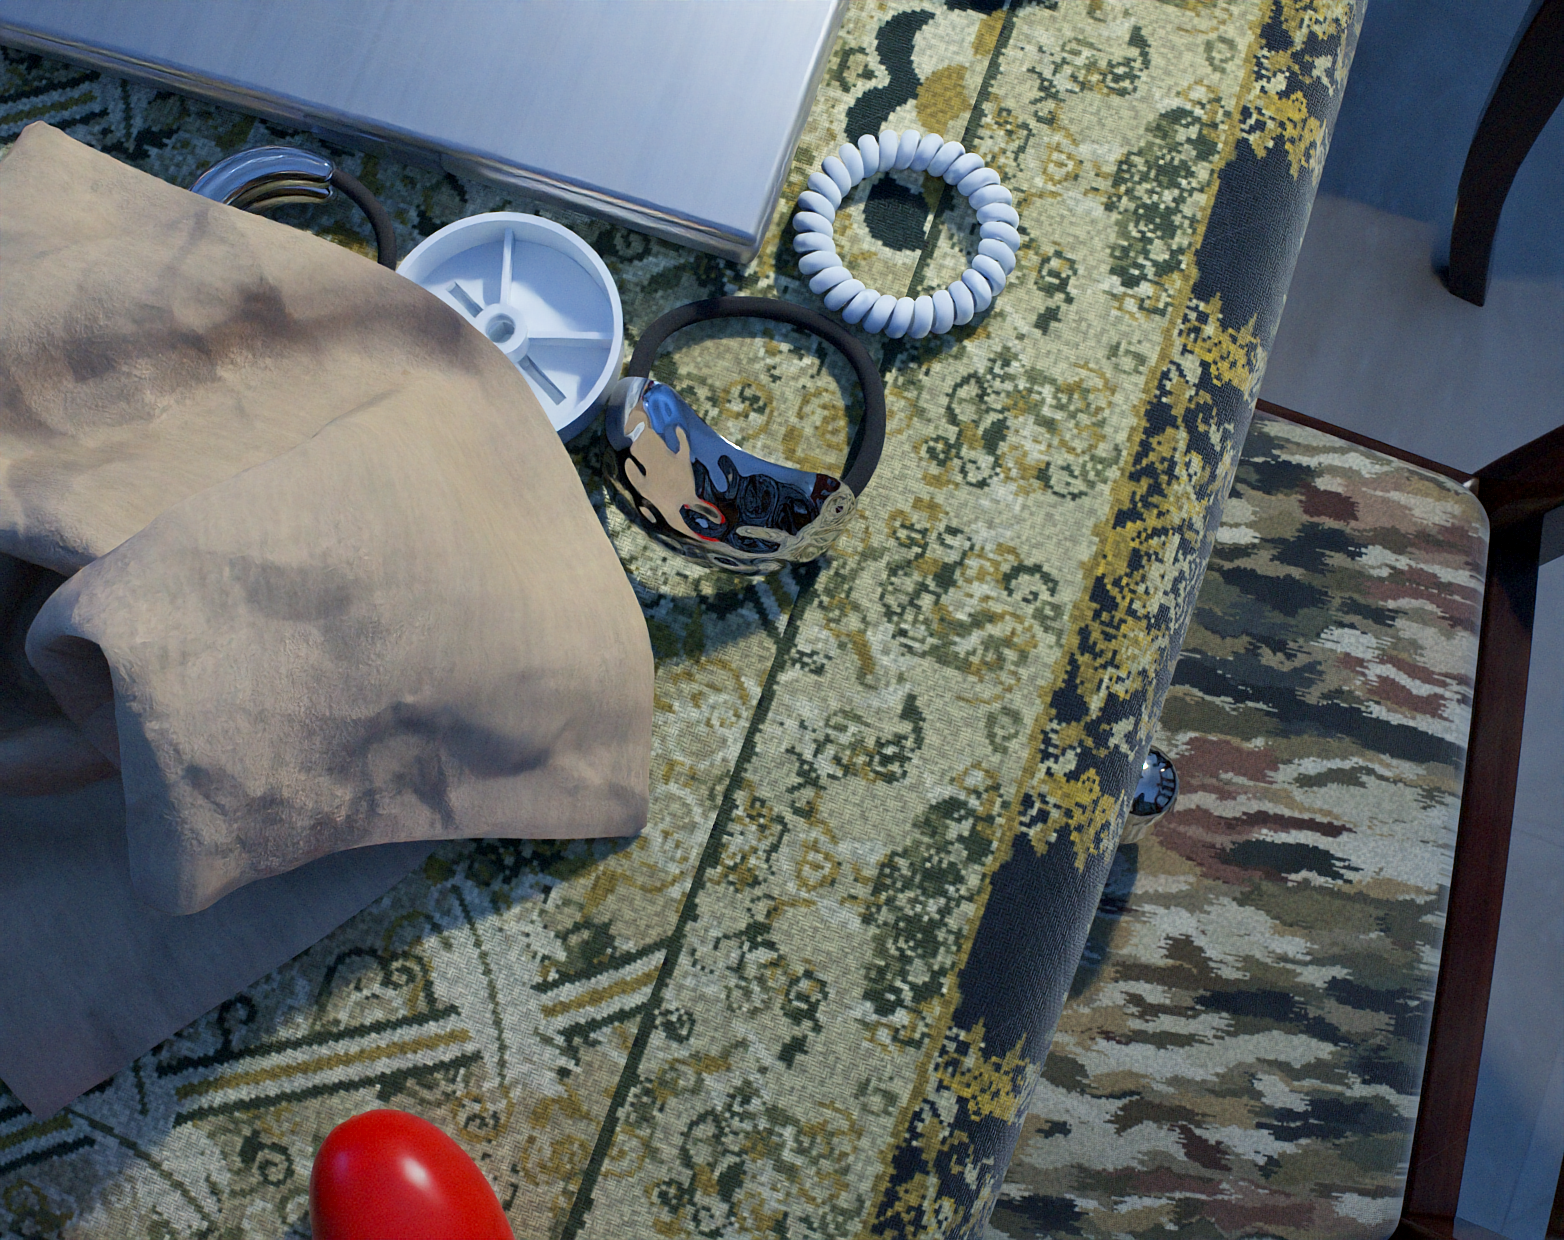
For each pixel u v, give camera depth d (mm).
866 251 419
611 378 397
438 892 392
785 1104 381
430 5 409
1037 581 400
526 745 372
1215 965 668
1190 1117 661
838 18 418
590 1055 386
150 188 391
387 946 390
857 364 408
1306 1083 666
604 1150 382
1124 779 399
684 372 414
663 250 419
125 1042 375
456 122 403
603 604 381
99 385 371
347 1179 347
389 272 389
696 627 403
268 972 376
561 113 403
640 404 386
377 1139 352
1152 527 402
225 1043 386
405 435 353
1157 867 672
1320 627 695
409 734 356
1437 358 1209
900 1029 382
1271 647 691
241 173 397
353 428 342
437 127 403
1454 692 703
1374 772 690
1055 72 427
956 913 386
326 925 380
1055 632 397
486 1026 387
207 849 320
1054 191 420
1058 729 393
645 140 402
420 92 404
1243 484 711
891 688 398
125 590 305
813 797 395
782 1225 375
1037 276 416
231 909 378
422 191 422
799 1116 380
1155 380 408
